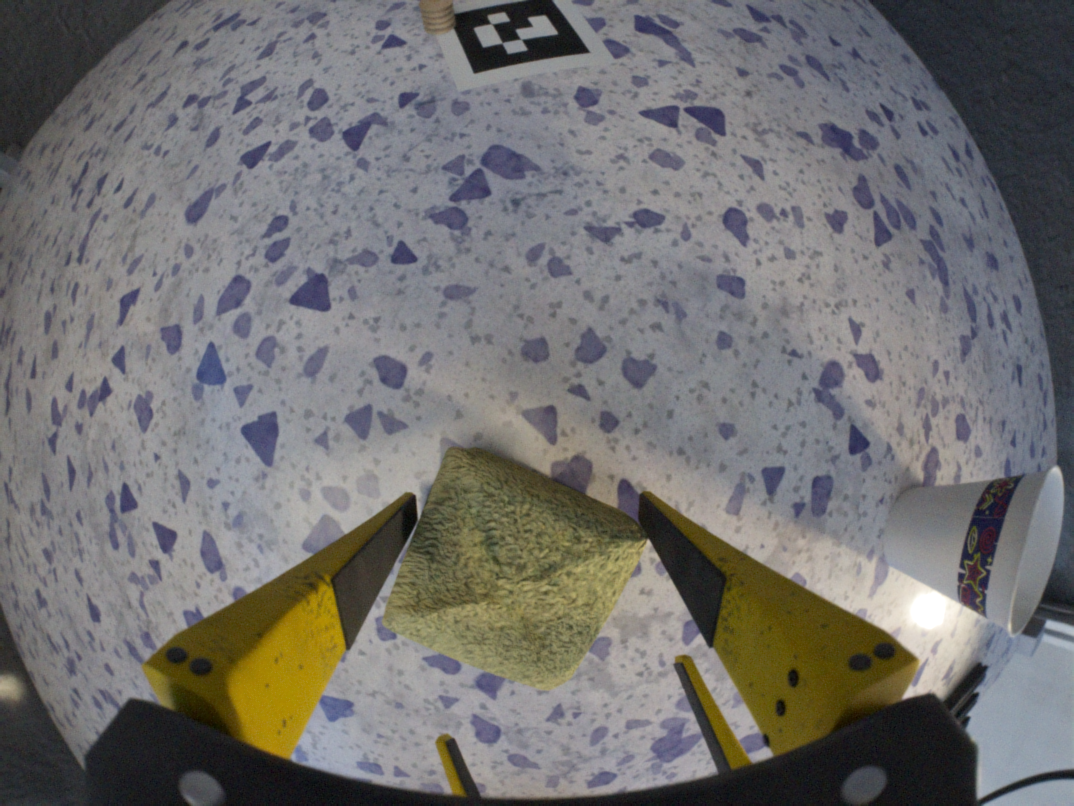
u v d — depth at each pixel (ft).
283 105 0.649
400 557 0.594
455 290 0.628
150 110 0.646
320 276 0.623
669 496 0.615
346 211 0.633
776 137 0.679
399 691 0.573
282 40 0.667
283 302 0.617
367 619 0.583
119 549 0.561
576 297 0.634
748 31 0.711
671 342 0.633
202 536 0.579
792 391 0.635
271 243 0.624
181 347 0.604
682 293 0.641
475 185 0.643
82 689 0.480
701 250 0.648
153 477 0.581
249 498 0.590
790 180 0.670
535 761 0.568
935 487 0.547
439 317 0.624
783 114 0.687
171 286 0.611
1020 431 0.664
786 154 0.676
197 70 0.658
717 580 0.299
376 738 0.561
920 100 0.747
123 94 0.652
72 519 0.553
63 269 0.600
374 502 0.599
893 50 0.772
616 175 0.654
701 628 0.317
